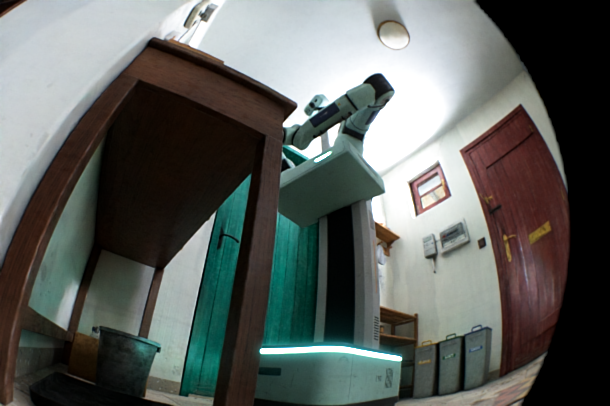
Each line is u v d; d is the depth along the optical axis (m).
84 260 1.165
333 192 1.216
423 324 1.921
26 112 0.306
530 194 1.127
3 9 0.342
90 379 0.798
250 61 2.115
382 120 2.368
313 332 1.962
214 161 0.695
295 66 2.087
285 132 0.943
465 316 1.551
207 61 0.593
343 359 0.620
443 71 1.632
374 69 1.910
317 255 2.280
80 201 0.701
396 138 2.507
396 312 1.851
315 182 1.181
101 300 1.267
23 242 0.289
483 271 1.520
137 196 0.878
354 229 1.194
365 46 1.740
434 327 1.802
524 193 1.201
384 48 1.693
